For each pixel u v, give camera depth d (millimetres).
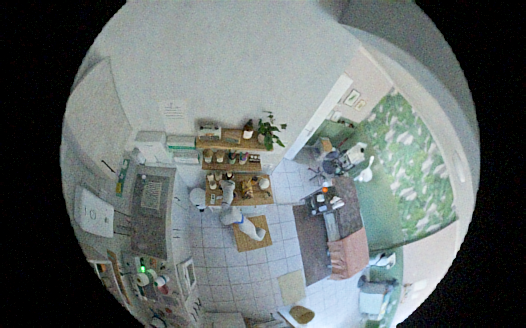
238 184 1404
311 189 2706
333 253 1695
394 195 1905
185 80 513
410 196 1506
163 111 620
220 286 1202
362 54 1374
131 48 202
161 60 365
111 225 306
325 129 2869
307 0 253
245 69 551
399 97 1730
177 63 418
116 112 385
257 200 1375
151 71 383
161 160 876
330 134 3076
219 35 372
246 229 761
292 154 2774
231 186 913
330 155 2424
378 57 1065
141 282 260
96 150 233
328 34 403
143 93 459
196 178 1489
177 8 176
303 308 1080
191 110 686
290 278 1562
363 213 2639
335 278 1427
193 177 1455
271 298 1267
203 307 833
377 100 2279
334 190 1945
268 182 1410
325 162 2546
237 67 533
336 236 1841
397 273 997
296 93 721
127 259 341
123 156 726
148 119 622
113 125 379
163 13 159
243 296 1194
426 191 1140
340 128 2901
